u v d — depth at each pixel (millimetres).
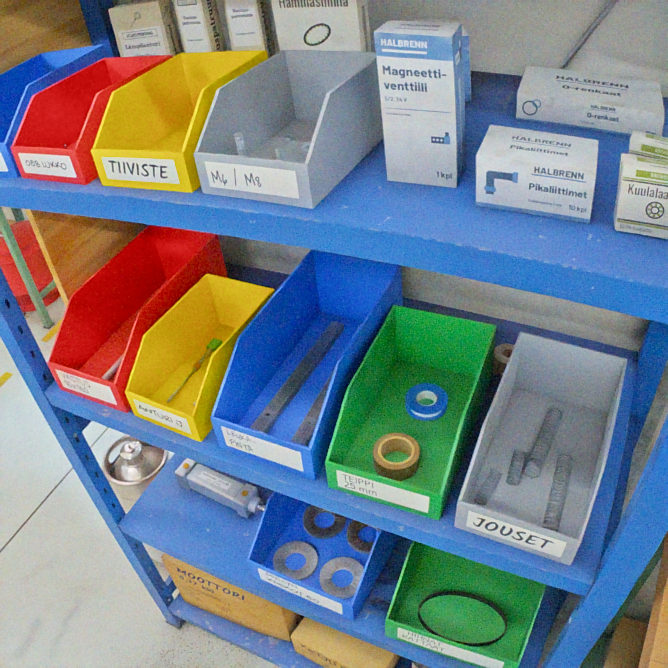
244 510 1186
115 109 592
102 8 873
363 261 887
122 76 715
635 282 367
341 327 950
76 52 760
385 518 716
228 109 543
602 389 726
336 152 504
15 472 2103
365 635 986
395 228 455
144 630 1596
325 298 977
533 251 407
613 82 544
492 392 818
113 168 585
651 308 371
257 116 582
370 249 475
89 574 1754
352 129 517
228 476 1289
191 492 1277
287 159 565
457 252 434
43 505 1974
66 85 680
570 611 1334
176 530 1215
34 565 1808
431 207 469
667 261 373
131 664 1528
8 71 752
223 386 805
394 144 484
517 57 660
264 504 1222
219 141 546
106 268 1010
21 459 2143
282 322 899
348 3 625
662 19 530
